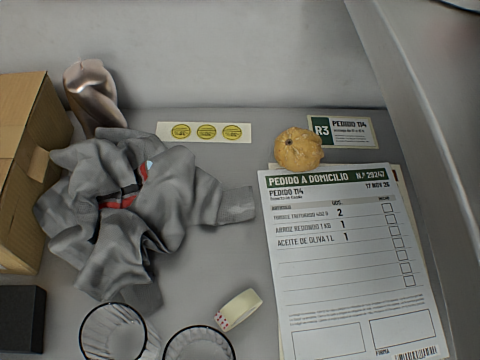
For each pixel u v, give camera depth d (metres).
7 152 0.381
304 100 0.603
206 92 0.582
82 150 0.430
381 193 0.510
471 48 0.167
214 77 0.555
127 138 0.524
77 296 0.417
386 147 0.560
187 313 0.414
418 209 0.500
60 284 0.424
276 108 0.596
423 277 0.441
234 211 0.485
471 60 0.161
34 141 0.432
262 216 0.488
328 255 0.457
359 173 0.528
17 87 0.440
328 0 0.441
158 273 0.439
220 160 0.535
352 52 0.515
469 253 0.111
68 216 0.463
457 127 0.135
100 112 0.473
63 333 0.391
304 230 0.476
